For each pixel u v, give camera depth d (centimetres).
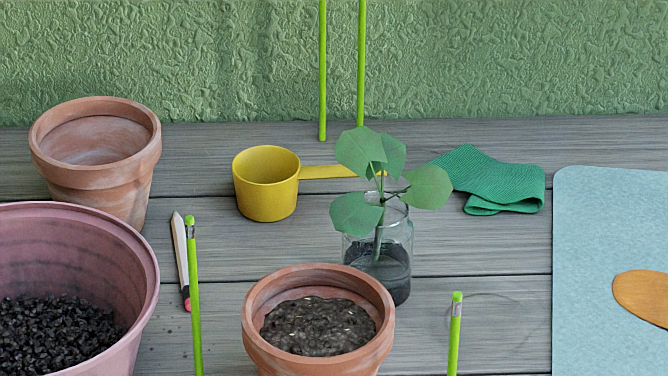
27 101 161.2
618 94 164.4
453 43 159.5
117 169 136.7
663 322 135.2
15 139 159.2
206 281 141.0
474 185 151.0
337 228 124.0
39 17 155.2
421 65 160.9
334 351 119.1
